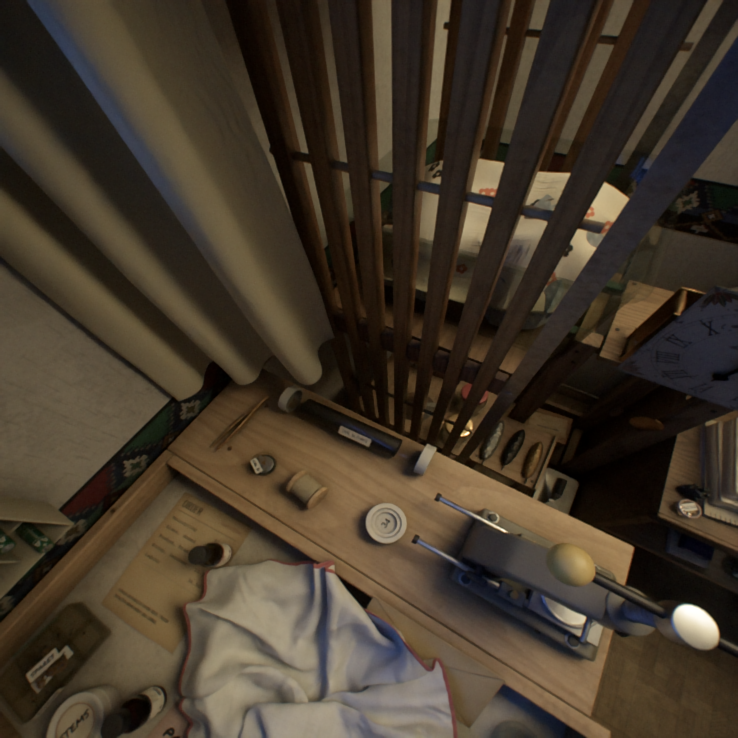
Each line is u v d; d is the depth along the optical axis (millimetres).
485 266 321
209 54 232
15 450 383
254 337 510
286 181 356
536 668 395
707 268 871
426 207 445
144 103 199
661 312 602
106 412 456
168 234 331
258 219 348
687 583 1191
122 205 282
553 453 1305
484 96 217
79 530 509
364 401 828
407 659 391
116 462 509
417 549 465
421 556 460
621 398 1086
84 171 247
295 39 240
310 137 299
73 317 358
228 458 548
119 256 298
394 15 203
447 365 503
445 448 821
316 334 546
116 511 517
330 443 550
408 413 936
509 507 484
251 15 243
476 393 528
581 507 1071
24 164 227
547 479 1176
